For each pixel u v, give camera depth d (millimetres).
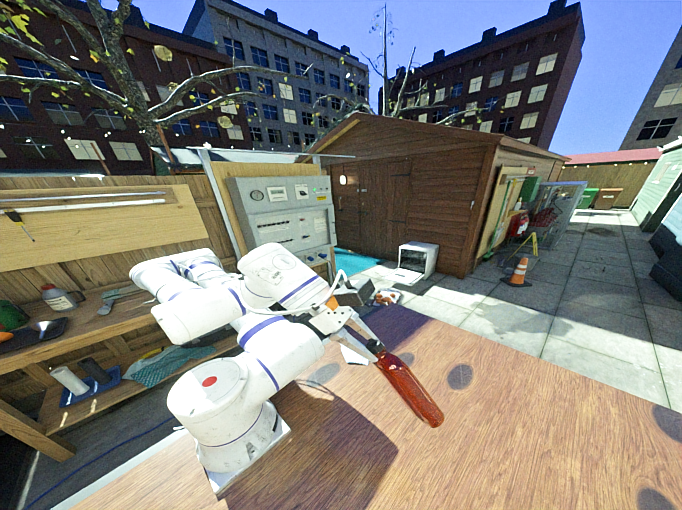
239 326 675
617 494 471
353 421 635
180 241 1628
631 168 7594
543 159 4035
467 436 587
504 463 529
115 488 513
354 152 3443
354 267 3649
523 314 2250
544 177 4769
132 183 1414
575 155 12167
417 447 567
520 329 2034
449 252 3052
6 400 1367
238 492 498
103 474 1115
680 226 3322
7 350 925
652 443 556
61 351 1036
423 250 2880
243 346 640
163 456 570
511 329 2039
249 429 526
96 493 506
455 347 895
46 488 1071
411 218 3240
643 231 5009
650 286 2688
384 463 538
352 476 517
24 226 1147
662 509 448
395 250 3692
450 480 503
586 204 8209
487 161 2317
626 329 1980
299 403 693
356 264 3776
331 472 525
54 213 1197
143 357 1545
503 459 537
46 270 1276
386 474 518
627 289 2642
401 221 3377
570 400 669
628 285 2732
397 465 533
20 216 1128
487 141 2083
